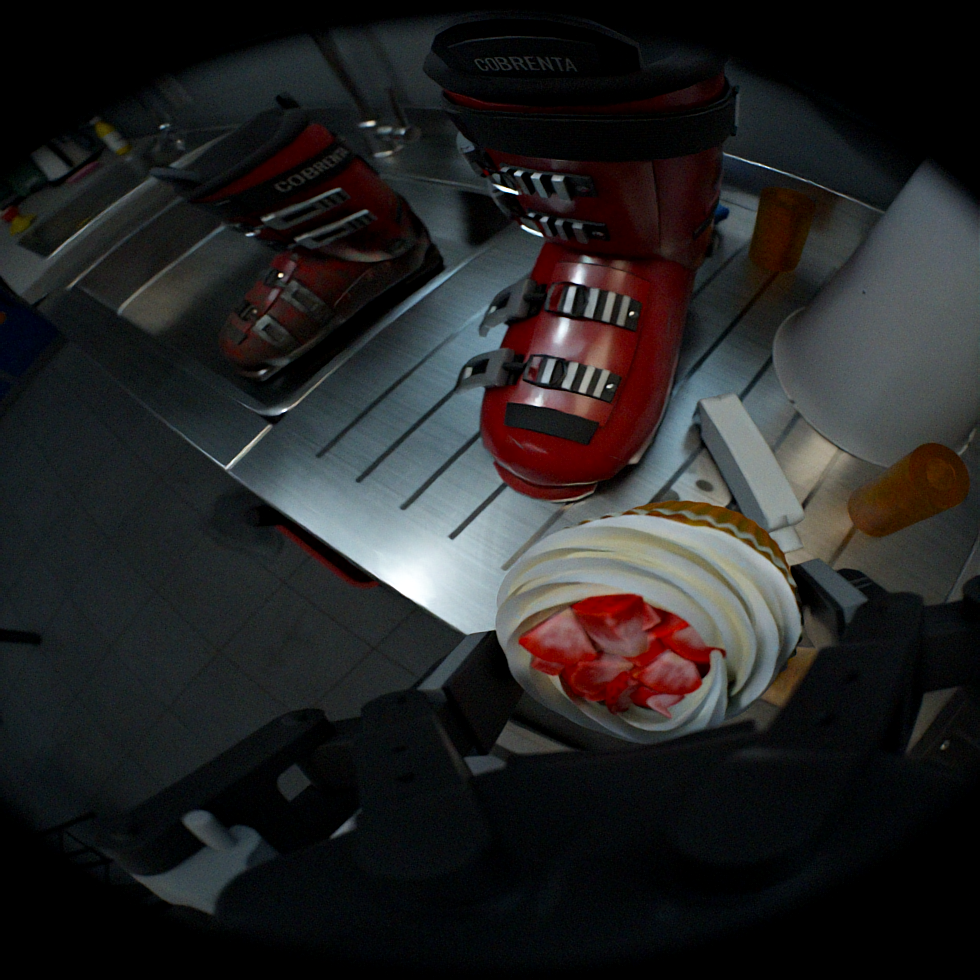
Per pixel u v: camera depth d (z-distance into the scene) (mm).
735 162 398
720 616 93
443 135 587
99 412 1721
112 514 1538
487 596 379
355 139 660
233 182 354
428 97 531
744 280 429
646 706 103
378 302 650
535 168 198
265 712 1229
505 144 178
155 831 50
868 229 375
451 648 1209
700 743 55
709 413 345
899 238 201
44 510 1627
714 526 104
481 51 111
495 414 344
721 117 147
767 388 391
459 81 137
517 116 151
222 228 814
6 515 1680
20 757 1307
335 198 419
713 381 401
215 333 695
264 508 591
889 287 231
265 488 443
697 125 146
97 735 1286
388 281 601
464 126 175
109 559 1483
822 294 319
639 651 101
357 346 478
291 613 1309
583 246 280
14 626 1493
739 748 50
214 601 1361
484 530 396
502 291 332
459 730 98
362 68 488
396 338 471
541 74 123
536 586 109
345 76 436
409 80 497
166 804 60
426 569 394
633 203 215
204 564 1405
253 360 588
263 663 1276
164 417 499
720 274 436
